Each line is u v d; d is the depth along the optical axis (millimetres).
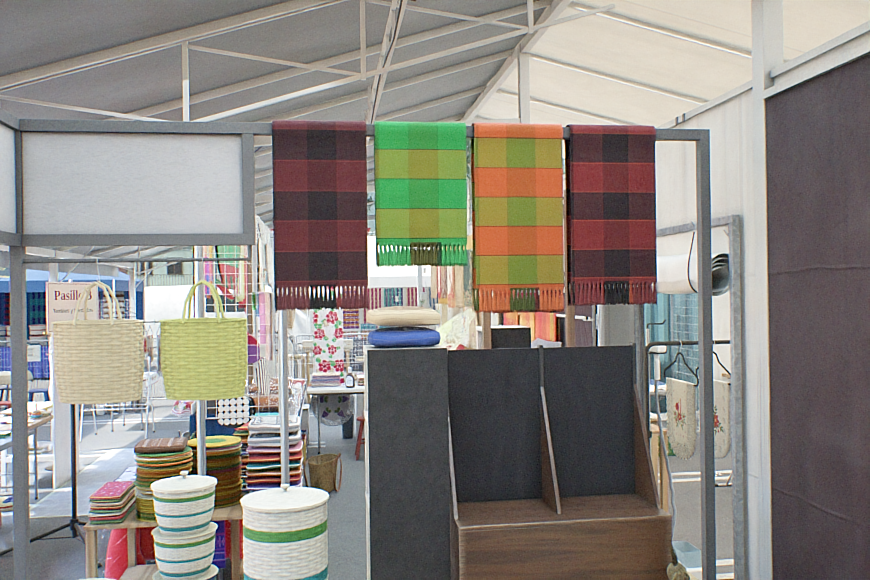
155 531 2628
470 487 2829
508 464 2849
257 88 5540
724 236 3211
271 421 4017
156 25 3924
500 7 5454
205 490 2602
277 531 2353
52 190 2724
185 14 3898
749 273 3076
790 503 2754
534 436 2863
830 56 2567
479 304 2902
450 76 7042
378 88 5322
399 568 2620
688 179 3586
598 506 2745
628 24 5663
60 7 3382
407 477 2624
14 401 2690
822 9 4924
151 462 3843
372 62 5785
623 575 2602
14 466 2689
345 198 2834
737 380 3113
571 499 2843
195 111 5597
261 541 2363
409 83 6632
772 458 2863
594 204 2961
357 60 5635
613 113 7967
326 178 2822
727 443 4381
